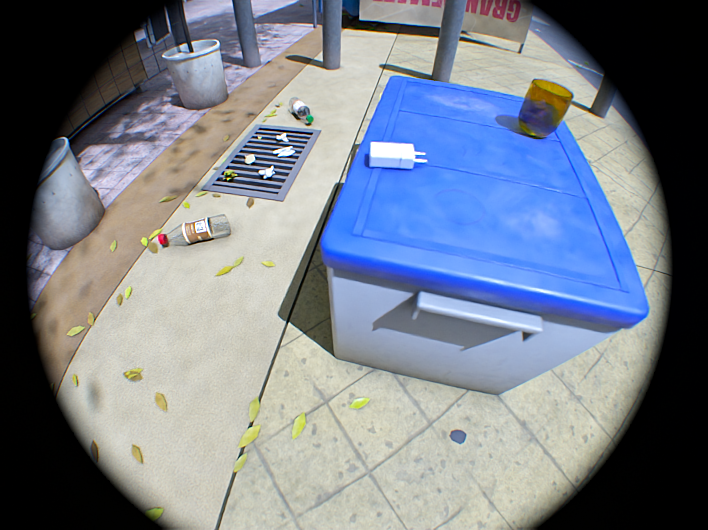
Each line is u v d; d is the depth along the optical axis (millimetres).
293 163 1098
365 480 496
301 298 729
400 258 302
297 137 1214
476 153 431
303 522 451
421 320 393
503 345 395
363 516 459
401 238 317
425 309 325
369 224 331
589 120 1487
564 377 610
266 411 567
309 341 661
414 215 342
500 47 2373
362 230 324
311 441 536
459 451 525
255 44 1681
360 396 590
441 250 307
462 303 323
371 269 316
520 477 491
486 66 1933
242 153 1119
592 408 562
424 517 457
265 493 477
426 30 2591
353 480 496
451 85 605
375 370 623
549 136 479
